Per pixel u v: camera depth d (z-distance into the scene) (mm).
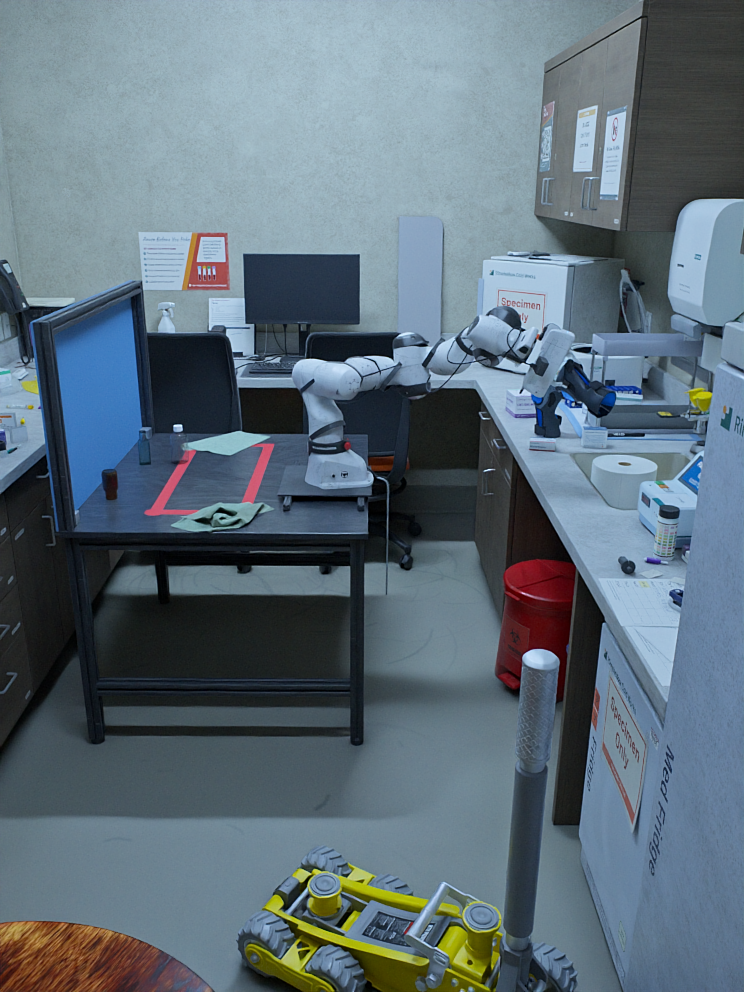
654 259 3620
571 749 2309
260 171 4063
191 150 4029
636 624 1687
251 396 4434
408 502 4637
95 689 2659
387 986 1837
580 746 2306
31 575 2788
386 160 4050
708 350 2786
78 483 2639
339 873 2085
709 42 2588
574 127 3359
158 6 3825
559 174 3608
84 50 3883
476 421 4488
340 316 4068
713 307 2540
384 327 4318
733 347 1149
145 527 2501
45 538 2912
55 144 4017
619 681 1872
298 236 4165
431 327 4251
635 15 2621
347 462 2754
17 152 4028
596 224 3045
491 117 3989
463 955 1750
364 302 4275
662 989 1398
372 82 3936
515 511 3109
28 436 2904
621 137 2753
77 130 3997
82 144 4018
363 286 4248
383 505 4642
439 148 4034
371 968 1854
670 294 2794
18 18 3838
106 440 2922
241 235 4162
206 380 3627
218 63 3905
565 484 2471
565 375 2461
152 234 4156
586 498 2362
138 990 1349
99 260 4197
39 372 2310
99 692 2663
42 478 2883
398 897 1960
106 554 3619
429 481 4599
